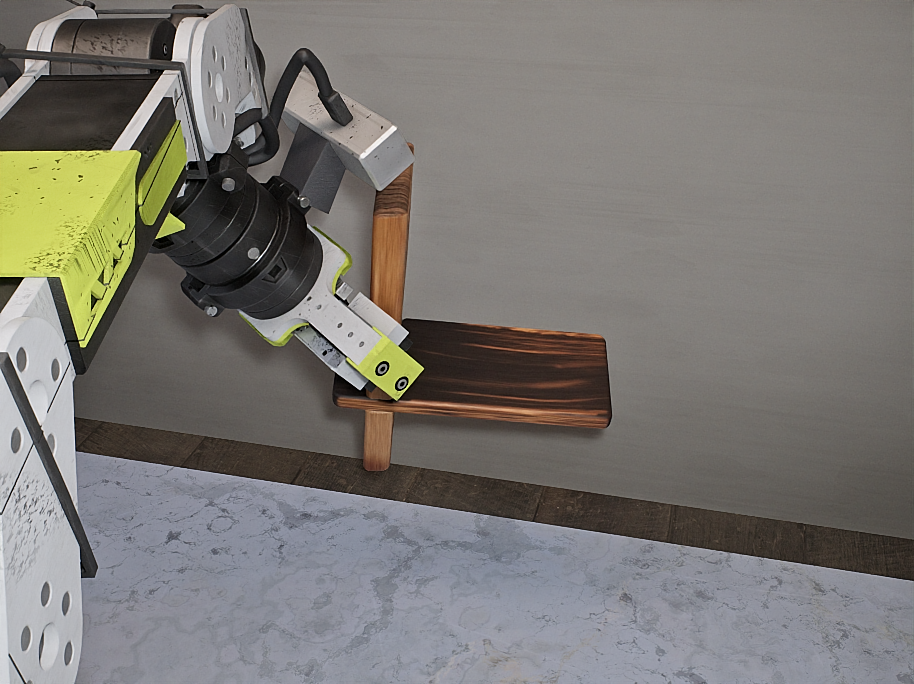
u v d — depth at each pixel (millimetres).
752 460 990
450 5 860
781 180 856
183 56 405
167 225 457
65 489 277
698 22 815
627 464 1030
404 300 1008
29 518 258
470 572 852
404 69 897
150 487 961
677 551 869
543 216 928
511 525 903
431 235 967
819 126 828
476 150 915
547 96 875
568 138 887
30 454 259
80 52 407
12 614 249
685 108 849
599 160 889
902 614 801
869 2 776
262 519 917
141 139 346
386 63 898
